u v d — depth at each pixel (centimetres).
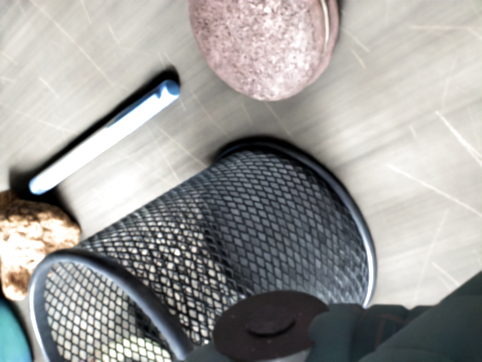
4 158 46.7
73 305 48.7
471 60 24.9
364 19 26.8
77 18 36.8
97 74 37.6
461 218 27.6
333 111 29.3
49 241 43.5
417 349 5.4
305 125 30.5
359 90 28.2
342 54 28.0
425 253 29.3
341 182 30.5
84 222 43.9
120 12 34.7
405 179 28.5
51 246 43.5
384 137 28.3
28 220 42.9
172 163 36.7
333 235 31.7
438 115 26.5
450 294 6.3
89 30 36.6
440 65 25.7
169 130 35.9
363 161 29.4
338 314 9.1
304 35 26.2
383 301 31.7
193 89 33.7
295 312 9.4
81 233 44.6
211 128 34.0
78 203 43.5
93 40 36.7
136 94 36.3
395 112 27.6
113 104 37.8
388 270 30.8
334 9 26.5
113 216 41.8
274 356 8.7
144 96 34.8
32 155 44.5
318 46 26.4
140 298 24.2
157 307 24.1
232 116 32.9
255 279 36.0
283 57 27.0
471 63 25.0
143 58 35.0
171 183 37.4
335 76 28.6
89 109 39.2
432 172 27.6
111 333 47.1
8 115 44.4
